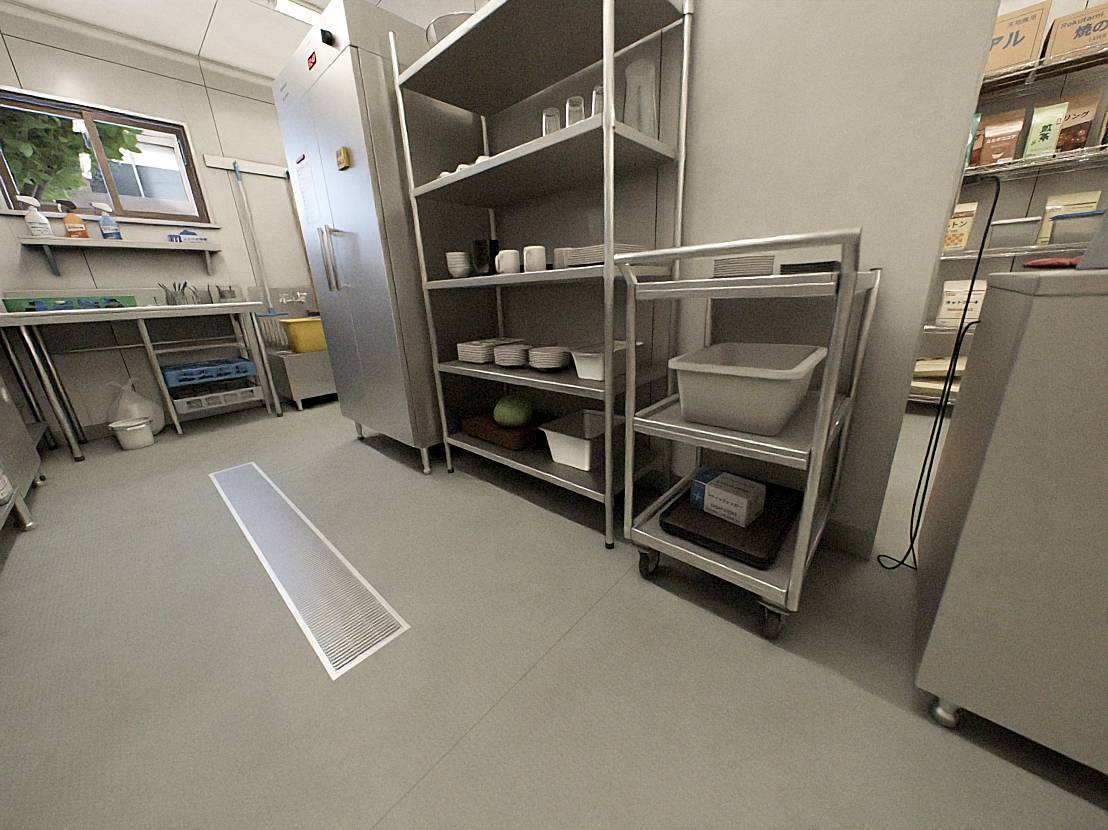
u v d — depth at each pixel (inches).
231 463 87.38
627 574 47.86
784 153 44.04
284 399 138.74
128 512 68.21
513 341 71.21
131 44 102.06
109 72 100.20
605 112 37.95
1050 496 22.77
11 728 33.34
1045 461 22.57
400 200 63.83
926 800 26.05
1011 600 25.00
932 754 28.52
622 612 42.29
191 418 123.06
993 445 23.82
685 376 38.32
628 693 33.82
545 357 56.69
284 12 92.95
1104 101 76.88
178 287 113.86
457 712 32.93
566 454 58.78
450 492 69.88
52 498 74.75
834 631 38.82
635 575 47.63
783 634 38.76
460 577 48.69
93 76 98.47
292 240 134.80
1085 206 77.61
